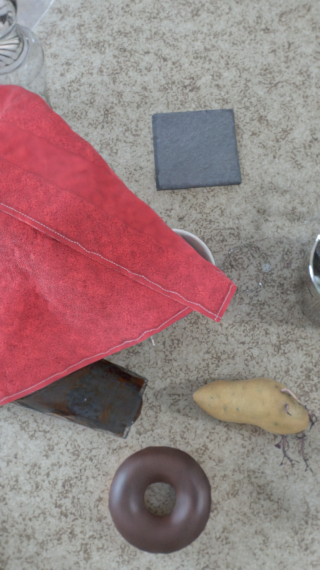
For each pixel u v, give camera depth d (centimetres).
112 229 59.4
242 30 78.1
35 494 65.3
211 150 73.7
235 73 76.7
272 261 71.0
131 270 60.2
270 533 64.1
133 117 75.5
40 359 60.4
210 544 63.9
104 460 66.1
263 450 66.1
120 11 79.0
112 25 78.5
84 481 65.6
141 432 66.7
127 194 59.3
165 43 77.8
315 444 66.1
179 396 67.5
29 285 61.6
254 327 69.2
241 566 63.4
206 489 62.2
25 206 57.4
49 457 66.2
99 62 77.3
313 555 63.6
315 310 65.3
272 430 63.3
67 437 66.7
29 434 66.8
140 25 78.5
